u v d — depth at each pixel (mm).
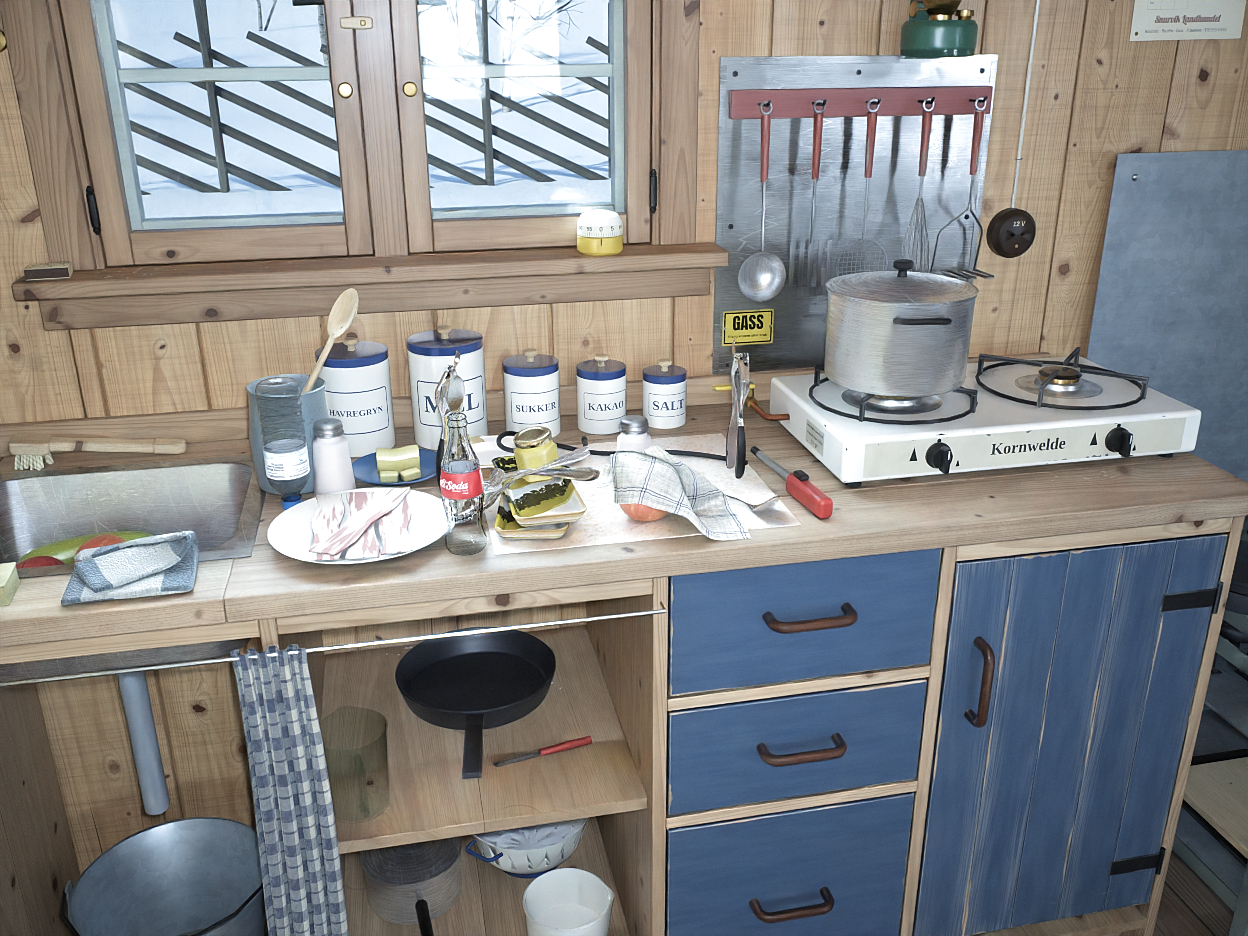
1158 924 1936
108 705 1856
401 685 1755
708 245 1759
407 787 1565
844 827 1600
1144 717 1649
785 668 1476
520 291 1738
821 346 1894
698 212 1768
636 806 1543
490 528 1406
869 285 1556
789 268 1787
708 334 1847
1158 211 1911
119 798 1923
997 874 1702
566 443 1702
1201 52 1854
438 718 1681
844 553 1392
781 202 1787
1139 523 1476
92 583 1237
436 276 1631
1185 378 2048
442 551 1348
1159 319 1990
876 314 1514
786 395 1696
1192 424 1597
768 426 1775
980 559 1487
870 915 1675
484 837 1964
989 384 1717
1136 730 1655
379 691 1795
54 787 1845
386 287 1691
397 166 1645
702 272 1791
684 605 1406
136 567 1272
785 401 1702
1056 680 1586
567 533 1391
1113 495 1500
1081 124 1857
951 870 1678
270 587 1262
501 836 1985
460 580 1291
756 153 1749
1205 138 1913
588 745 1656
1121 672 1607
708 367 1869
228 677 1885
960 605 1500
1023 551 1492
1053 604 1534
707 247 1742
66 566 1310
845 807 1587
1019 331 1972
